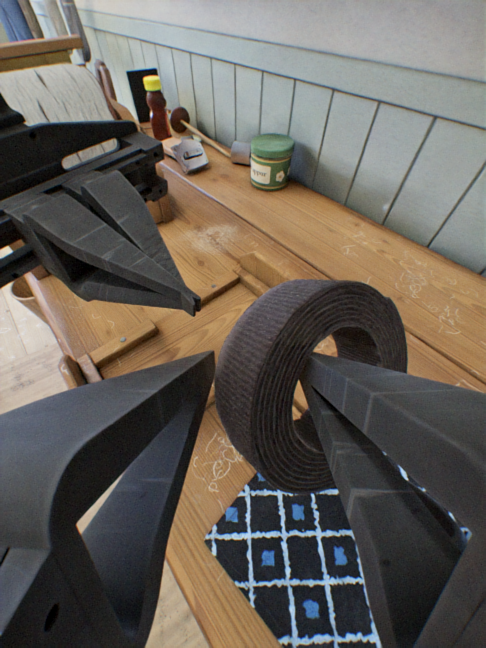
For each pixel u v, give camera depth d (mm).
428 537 53
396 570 51
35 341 1269
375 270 453
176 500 67
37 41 404
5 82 368
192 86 762
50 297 424
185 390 72
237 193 609
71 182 134
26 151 130
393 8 369
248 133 692
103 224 116
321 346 365
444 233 466
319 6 433
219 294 410
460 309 401
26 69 397
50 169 142
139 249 121
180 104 847
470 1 315
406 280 439
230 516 250
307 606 214
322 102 509
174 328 376
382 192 511
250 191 614
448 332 377
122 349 343
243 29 554
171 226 535
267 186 602
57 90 388
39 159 136
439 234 472
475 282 434
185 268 461
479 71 339
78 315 402
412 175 457
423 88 382
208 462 282
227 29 582
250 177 654
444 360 350
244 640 207
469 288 427
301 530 243
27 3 1209
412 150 439
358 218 546
